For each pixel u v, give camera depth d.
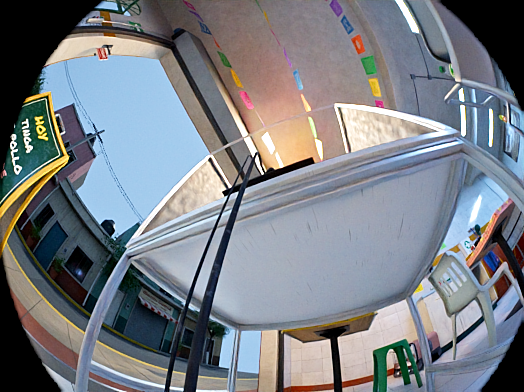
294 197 0.289
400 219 0.359
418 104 1.627
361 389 0.906
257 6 0.975
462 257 1.490
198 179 1.137
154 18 0.624
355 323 1.026
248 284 0.567
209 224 0.337
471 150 0.148
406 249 0.438
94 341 0.188
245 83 1.830
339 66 1.572
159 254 0.492
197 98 1.609
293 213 0.360
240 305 0.712
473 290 0.360
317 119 2.131
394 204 0.332
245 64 1.643
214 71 1.549
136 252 0.436
